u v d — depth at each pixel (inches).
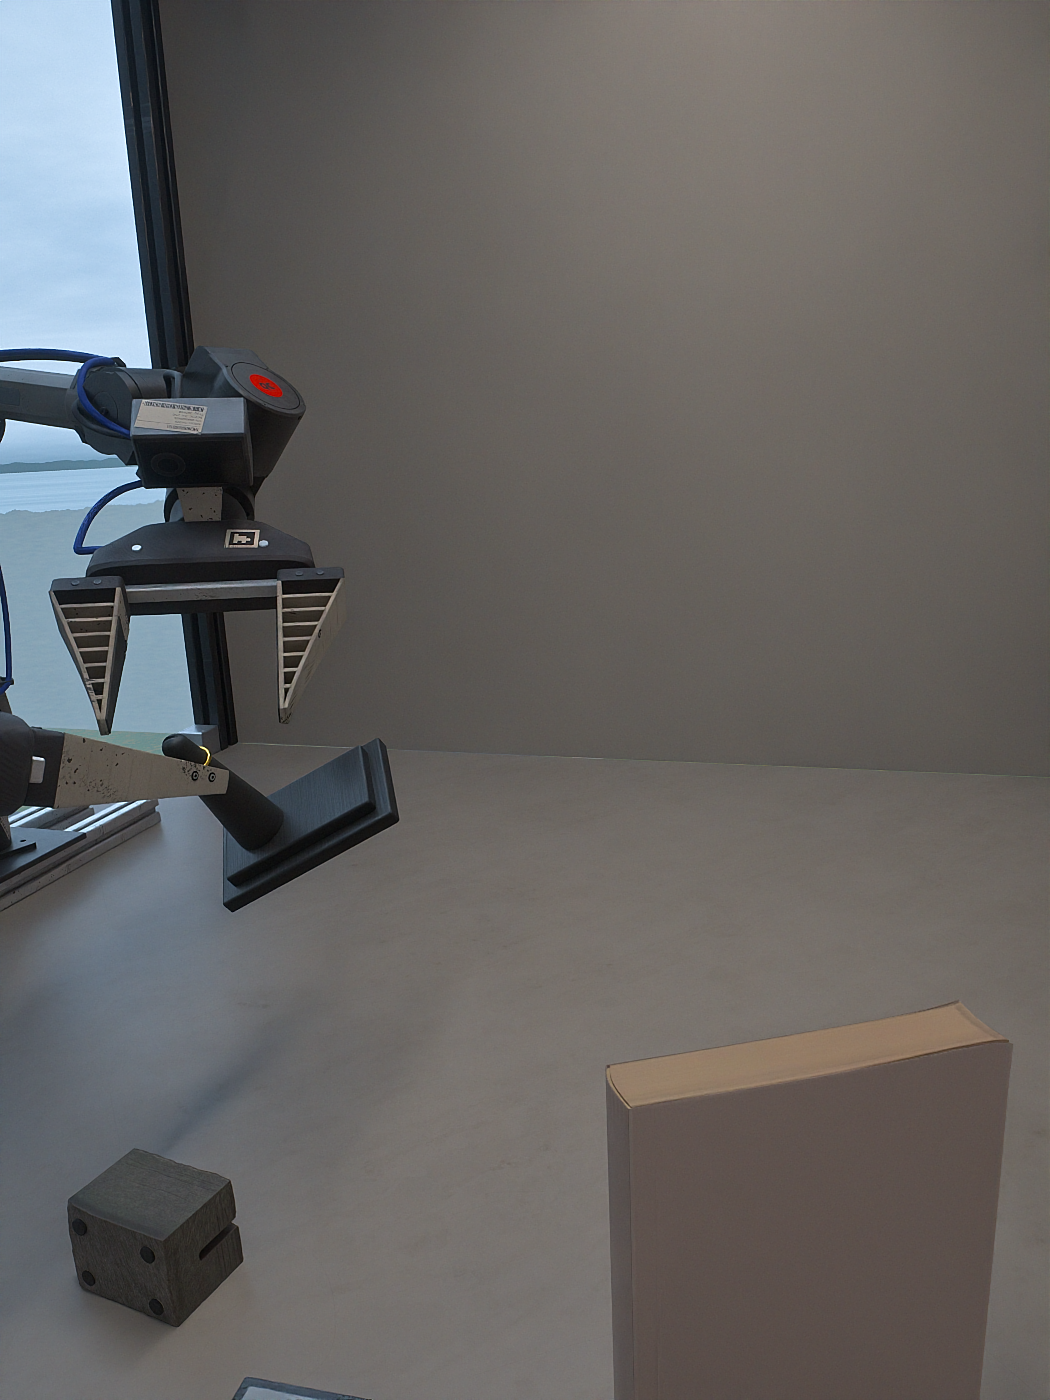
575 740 51.69
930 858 37.82
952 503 44.30
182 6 48.19
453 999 29.61
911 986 29.18
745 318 44.79
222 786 20.98
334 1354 17.96
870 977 29.77
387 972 31.30
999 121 40.41
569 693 51.18
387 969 31.48
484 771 50.30
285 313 50.47
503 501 49.74
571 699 51.22
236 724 56.94
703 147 43.59
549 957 31.80
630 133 44.24
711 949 31.85
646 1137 12.44
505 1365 17.61
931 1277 13.91
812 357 44.43
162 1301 18.58
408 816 44.58
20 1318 18.94
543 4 43.92
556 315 46.96
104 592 24.37
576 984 30.14
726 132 43.21
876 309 43.28
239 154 49.17
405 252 48.14
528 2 44.07
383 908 35.71
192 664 54.94
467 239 47.22
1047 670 44.85
